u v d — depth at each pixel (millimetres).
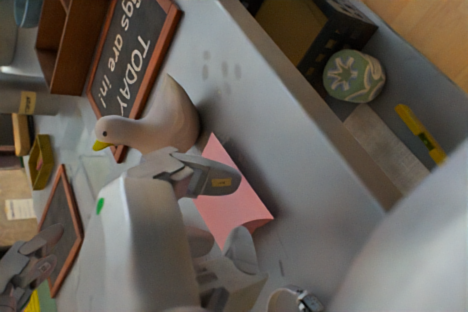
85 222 648
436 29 1083
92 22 575
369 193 253
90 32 585
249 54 338
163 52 442
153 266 165
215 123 375
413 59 852
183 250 179
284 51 1094
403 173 868
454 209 71
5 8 982
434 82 818
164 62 447
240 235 253
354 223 260
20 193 2528
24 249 382
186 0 412
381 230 91
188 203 412
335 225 272
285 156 307
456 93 786
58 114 755
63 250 720
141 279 160
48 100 732
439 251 70
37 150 835
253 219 303
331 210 274
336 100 1004
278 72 318
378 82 876
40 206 862
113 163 559
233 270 214
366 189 255
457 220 69
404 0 1151
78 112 669
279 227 312
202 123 392
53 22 676
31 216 2454
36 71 877
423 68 835
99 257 180
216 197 330
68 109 709
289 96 303
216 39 373
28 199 2525
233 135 355
